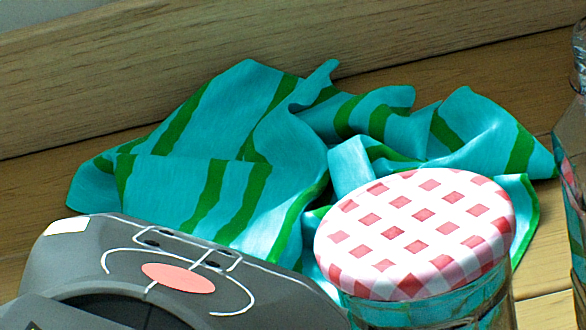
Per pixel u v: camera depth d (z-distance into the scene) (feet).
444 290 1.575
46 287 0.925
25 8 2.800
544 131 2.432
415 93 2.693
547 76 2.620
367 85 2.778
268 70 2.788
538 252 2.094
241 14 2.737
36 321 0.716
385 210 1.718
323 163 2.412
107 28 2.735
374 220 1.702
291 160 2.494
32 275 0.958
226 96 2.766
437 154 2.438
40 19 2.816
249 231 2.333
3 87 2.791
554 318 1.933
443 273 1.567
